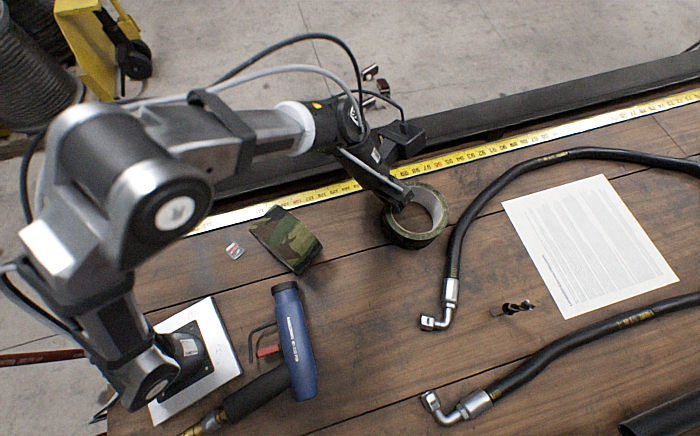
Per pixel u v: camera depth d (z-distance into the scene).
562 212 0.599
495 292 0.539
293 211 0.601
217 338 0.495
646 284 0.544
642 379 0.486
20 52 1.412
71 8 1.522
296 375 0.449
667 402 0.461
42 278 0.239
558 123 0.685
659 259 0.562
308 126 0.314
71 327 0.289
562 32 2.110
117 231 0.181
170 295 0.538
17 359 0.436
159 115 0.213
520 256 0.565
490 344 0.506
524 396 0.477
